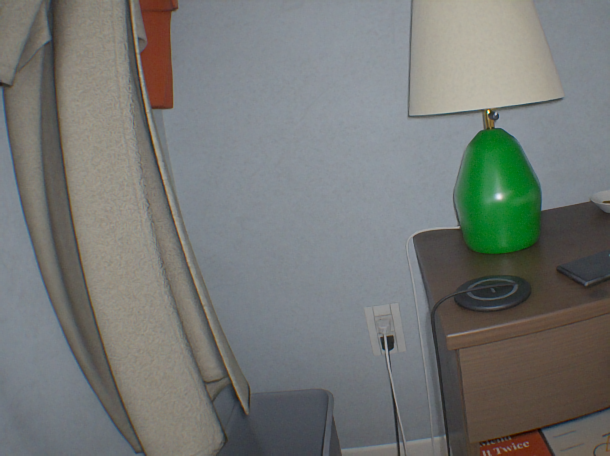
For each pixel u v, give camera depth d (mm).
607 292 498
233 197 855
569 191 901
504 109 866
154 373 388
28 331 354
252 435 835
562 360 506
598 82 871
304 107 839
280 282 888
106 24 384
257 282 884
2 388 284
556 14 844
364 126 853
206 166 842
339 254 887
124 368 374
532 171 696
